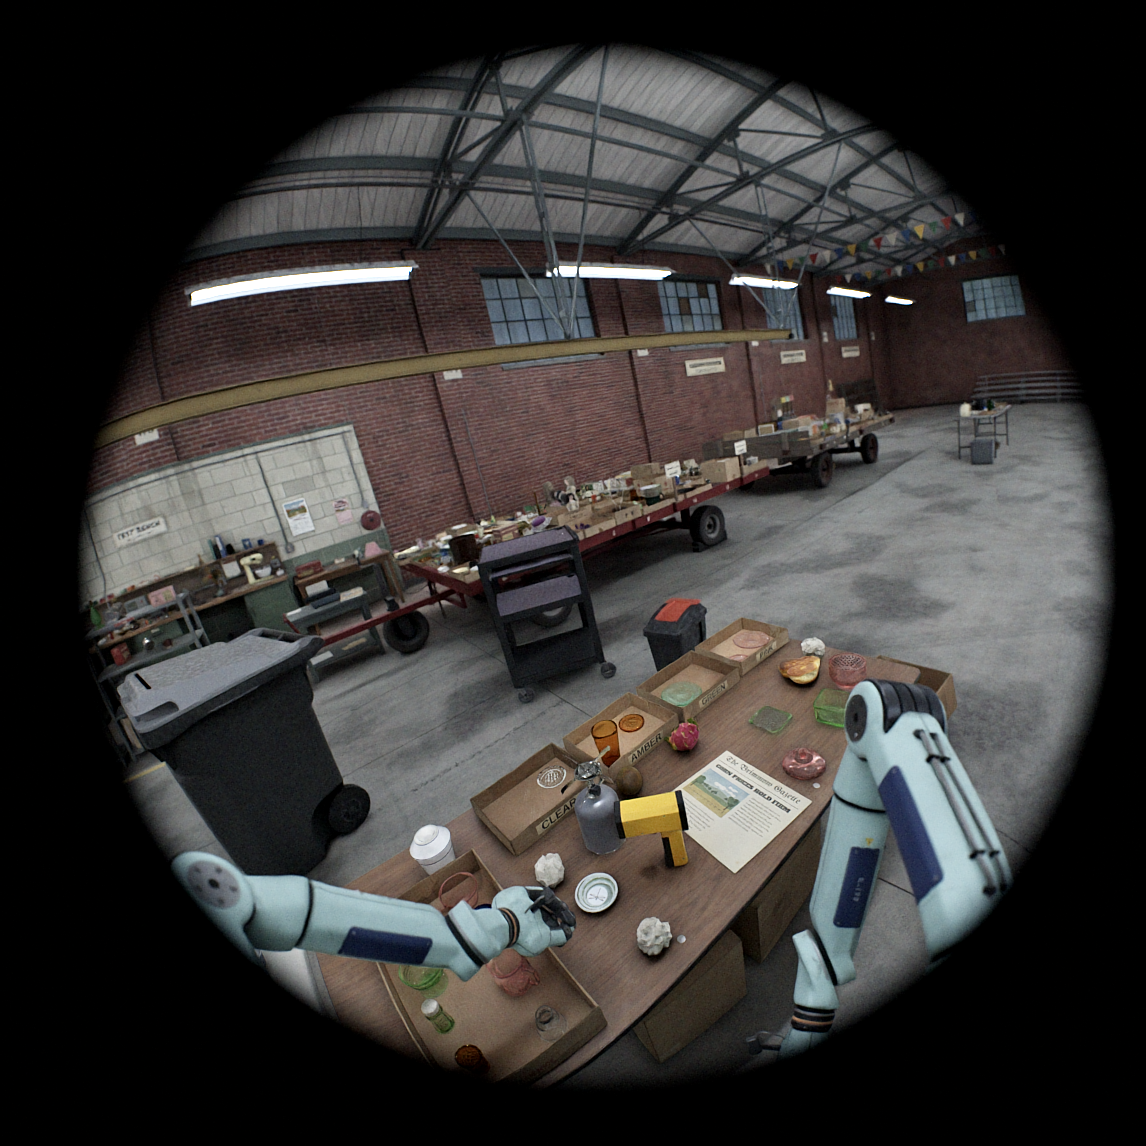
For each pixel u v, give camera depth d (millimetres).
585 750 1440
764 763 1222
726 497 8465
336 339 6160
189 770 1619
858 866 523
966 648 2586
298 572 5726
